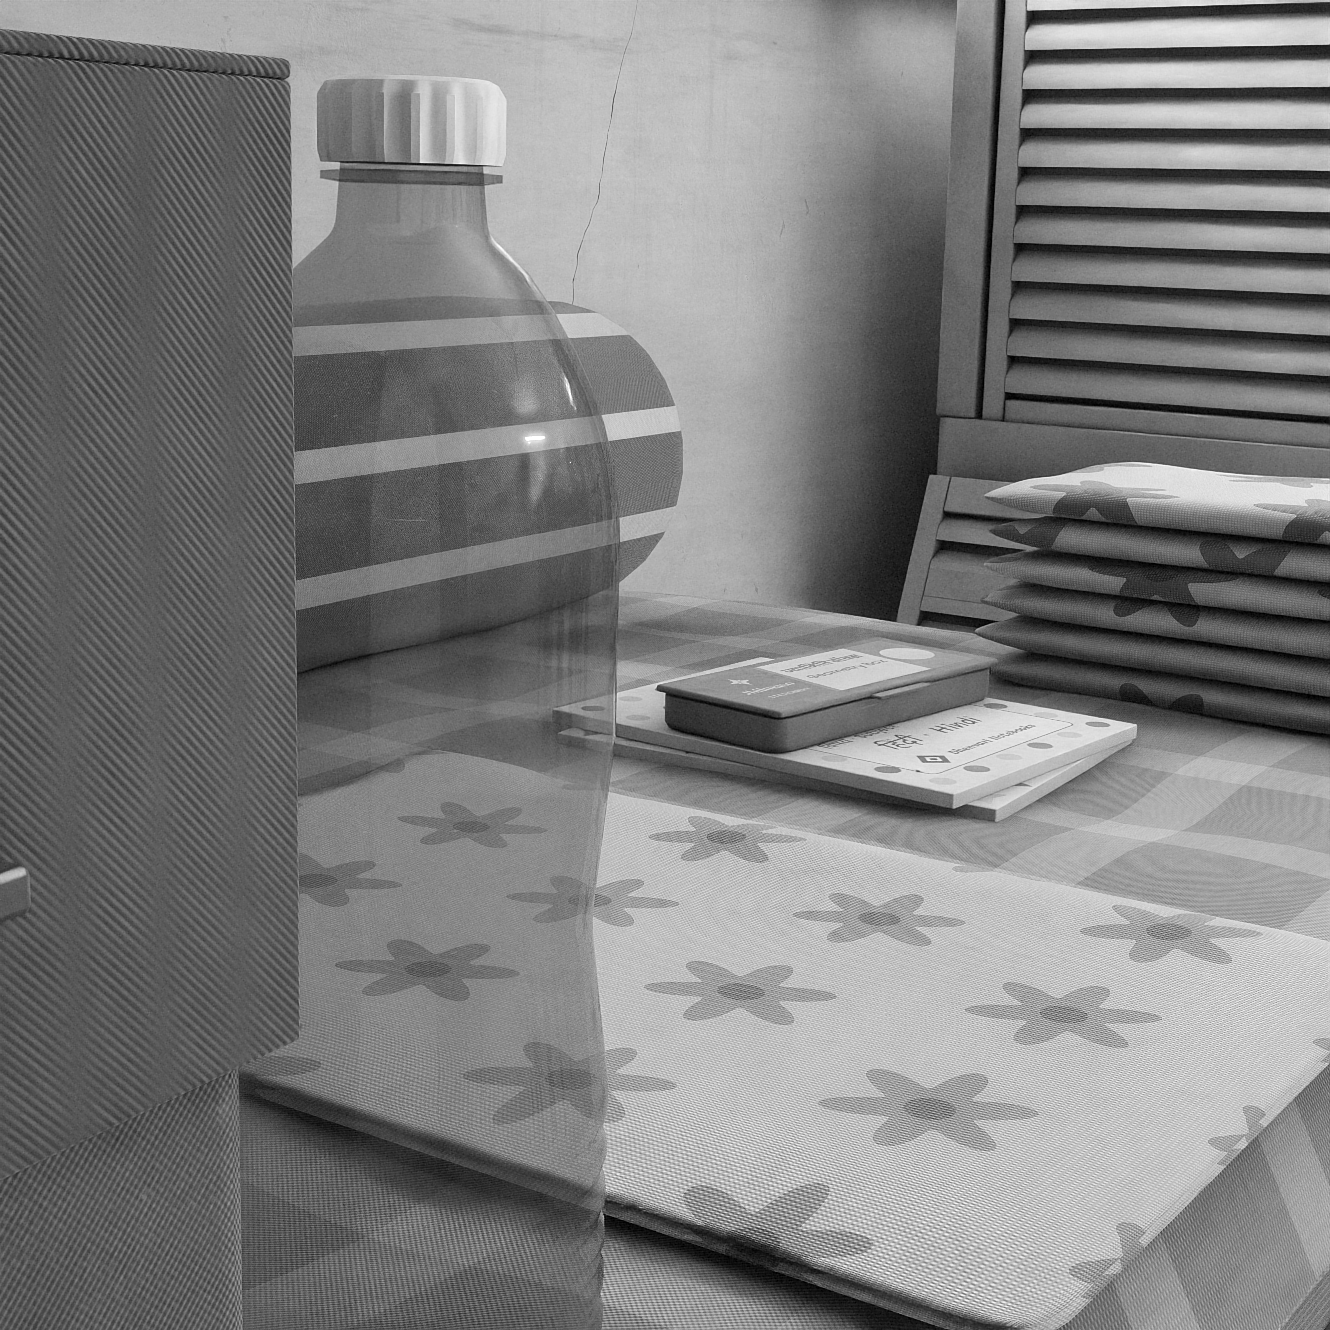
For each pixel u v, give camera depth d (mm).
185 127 304
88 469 296
